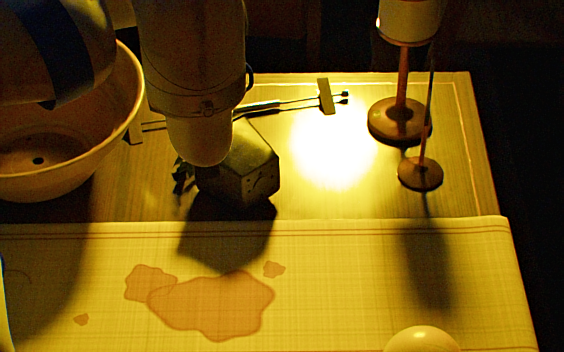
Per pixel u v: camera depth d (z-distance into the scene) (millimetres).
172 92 729
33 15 665
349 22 2940
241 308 1210
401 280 1238
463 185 1359
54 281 1246
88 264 1265
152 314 1206
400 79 1396
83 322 1198
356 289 1229
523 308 1200
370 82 1525
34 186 1236
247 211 1330
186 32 690
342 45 2859
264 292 1228
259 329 1187
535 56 2807
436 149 1413
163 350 1166
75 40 670
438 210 1326
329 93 1482
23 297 1228
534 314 2147
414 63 2352
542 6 2104
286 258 1267
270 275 1247
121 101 1367
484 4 2113
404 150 1412
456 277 1240
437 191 1352
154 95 744
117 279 1246
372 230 1299
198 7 683
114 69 1396
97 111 1413
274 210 1330
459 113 1469
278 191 1356
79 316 1205
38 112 1446
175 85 723
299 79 1533
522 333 1171
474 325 1186
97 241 1293
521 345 1159
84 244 1289
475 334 1176
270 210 1330
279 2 1890
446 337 1076
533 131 2577
